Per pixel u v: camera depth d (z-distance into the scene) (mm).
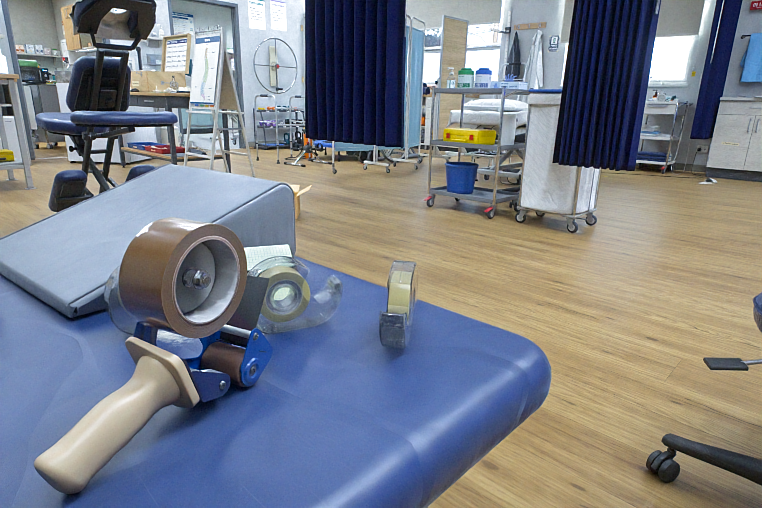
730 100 5677
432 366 593
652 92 6502
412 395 534
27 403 505
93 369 568
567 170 3147
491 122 4554
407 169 6058
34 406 500
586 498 1043
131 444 447
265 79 8072
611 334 1795
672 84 6479
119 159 5781
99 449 393
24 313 708
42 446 444
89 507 380
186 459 431
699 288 2278
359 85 3992
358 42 3898
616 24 2626
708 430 1275
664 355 1653
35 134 7185
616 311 1998
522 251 2783
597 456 1169
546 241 2999
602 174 6022
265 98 8144
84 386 535
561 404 1367
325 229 3151
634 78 2655
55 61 9161
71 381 544
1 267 830
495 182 3461
